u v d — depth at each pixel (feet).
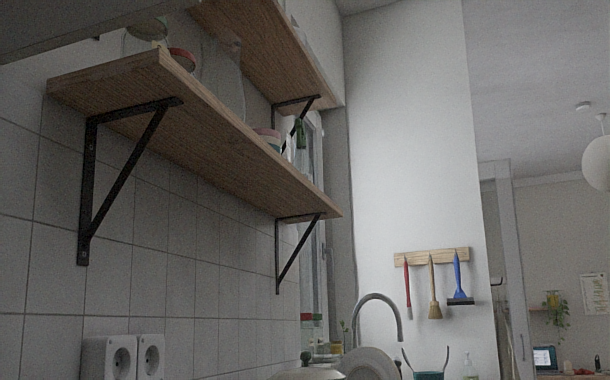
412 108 8.044
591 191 18.280
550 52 10.333
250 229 4.176
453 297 7.147
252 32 3.798
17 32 1.831
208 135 2.728
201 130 2.659
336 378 3.420
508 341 7.049
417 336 7.381
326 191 8.259
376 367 4.522
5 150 1.999
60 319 2.187
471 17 9.037
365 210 8.019
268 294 4.425
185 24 3.506
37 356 2.057
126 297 2.612
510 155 16.445
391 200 7.893
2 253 1.945
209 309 3.412
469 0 8.567
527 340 10.281
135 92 2.229
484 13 8.943
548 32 9.623
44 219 2.152
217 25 3.698
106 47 2.679
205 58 3.743
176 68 2.122
